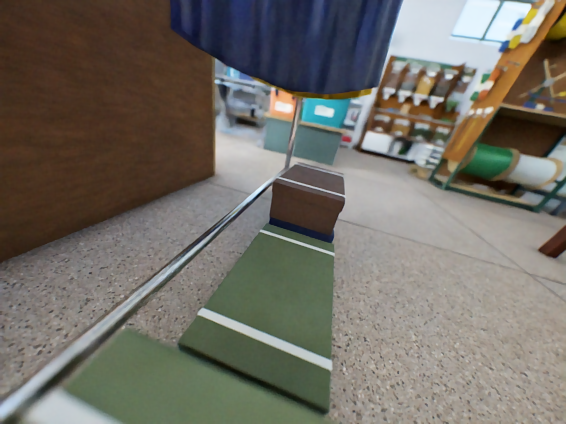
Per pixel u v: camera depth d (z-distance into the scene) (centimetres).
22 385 13.2
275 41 44.2
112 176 52.7
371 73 52.5
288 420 10.5
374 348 36.4
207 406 10.4
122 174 55.2
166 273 23.6
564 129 178.9
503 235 107.7
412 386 31.9
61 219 44.5
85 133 44.3
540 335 47.3
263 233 44.8
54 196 42.1
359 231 78.0
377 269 58.1
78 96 41.3
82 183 46.5
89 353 16.1
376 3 43.7
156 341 12.7
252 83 177.8
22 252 39.7
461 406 30.8
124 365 11.3
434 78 338.7
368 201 114.9
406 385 31.9
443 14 306.1
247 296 29.1
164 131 64.9
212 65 78.2
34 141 37.0
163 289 38.8
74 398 9.8
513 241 102.3
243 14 42.3
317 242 45.9
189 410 10.2
